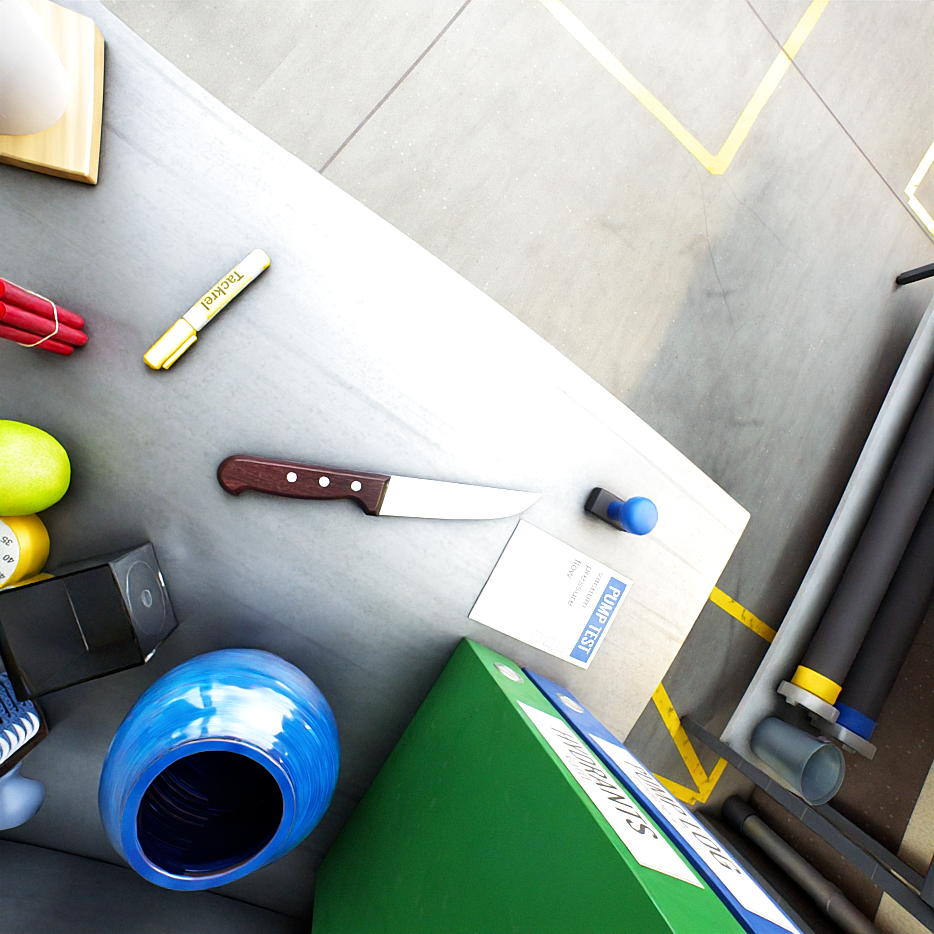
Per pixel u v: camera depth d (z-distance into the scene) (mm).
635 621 493
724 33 1567
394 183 1261
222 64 1122
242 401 380
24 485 290
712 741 1443
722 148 1578
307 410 396
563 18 1387
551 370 456
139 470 359
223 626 381
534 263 1385
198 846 295
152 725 255
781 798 1184
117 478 354
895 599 1485
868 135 1788
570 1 1392
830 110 1724
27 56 289
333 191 393
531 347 449
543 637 461
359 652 414
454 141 1304
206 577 376
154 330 358
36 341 299
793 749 1306
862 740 1363
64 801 349
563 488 463
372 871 331
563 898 193
